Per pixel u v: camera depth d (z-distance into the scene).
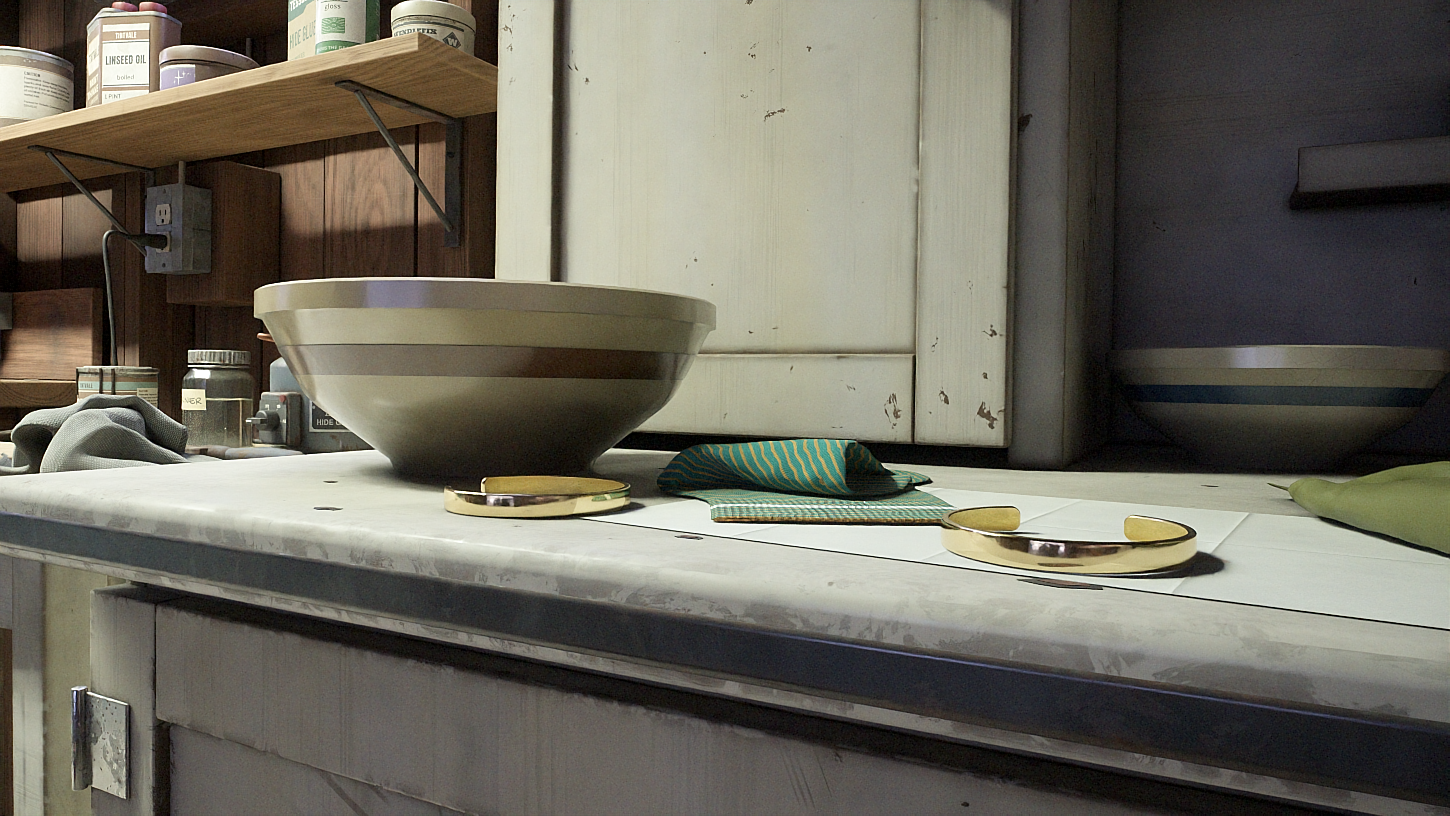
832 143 0.563
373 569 0.286
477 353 0.386
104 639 0.427
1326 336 0.700
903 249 0.543
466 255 1.115
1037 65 0.518
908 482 0.382
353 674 0.350
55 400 1.406
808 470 0.353
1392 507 0.268
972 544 0.241
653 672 0.241
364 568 0.288
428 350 0.384
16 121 1.281
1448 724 0.163
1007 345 0.509
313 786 0.371
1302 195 0.657
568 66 0.654
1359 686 0.169
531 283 0.379
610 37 0.637
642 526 0.294
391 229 1.297
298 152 1.389
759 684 0.226
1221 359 0.512
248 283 1.361
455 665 0.328
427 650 0.344
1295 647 0.175
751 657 0.226
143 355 1.435
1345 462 0.601
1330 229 0.699
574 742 0.302
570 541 0.265
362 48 0.912
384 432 0.425
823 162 0.565
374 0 1.026
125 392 1.139
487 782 0.320
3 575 0.685
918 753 0.254
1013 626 0.198
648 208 0.624
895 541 0.269
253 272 1.368
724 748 0.277
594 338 0.401
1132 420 0.764
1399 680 0.166
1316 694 0.172
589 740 0.299
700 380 0.598
